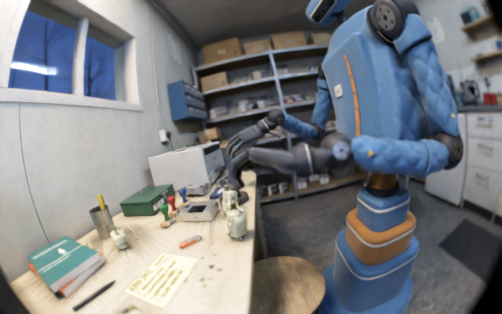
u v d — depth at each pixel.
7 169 0.204
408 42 0.200
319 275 0.447
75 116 0.522
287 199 2.223
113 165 0.719
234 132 2.595
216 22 1.878
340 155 0.268
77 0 0.426
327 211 1.636
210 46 2.114
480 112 0.344
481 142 0.360
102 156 0.657
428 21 0.813
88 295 0.182
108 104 0.727
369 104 0.380
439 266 0.357
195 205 0.572
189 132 1.805
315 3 0.456
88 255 0.271
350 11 1.662
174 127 1.475
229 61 2.051
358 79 0.400
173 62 1.626
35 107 0.328
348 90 0.464
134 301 0.198
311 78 2.335
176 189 0.905
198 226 0.491
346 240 0.595
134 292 0.221
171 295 0.223
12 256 0.132
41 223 0.288
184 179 0.889
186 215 0.530
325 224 1.422
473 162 0.454
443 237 0.508
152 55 1.215
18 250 0.164
